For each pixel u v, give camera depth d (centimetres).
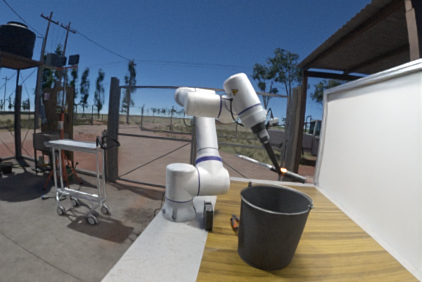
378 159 89.5
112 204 244.4
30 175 278.5
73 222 179.9
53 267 108.7
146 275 54.5
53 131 323.6
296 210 75.7
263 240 59.9
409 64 60.8
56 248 131.2
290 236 58.2
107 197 263.3
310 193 148.9
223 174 102.3
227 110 75.7
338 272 56.1
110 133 315.4
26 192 214.3
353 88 120.0
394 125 77.3
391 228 69.0
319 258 66.3
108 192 281.7
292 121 280.7
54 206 201.3
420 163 57.7
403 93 69.8
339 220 99.3
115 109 311.9
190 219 97.0
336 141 144.6
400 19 95.6
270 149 65.3
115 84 304.8
